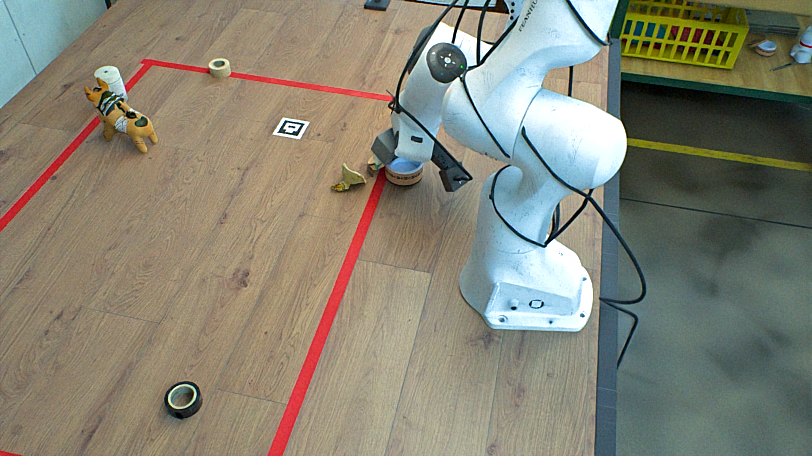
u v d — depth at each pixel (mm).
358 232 1236
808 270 2362
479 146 911
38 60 1995
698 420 1956
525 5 843
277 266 1176
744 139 2869
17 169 1341
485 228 1013
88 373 1023
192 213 1263
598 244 1224
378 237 1228
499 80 861
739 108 3023
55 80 1556
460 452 945
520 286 1051
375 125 1458
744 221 2526
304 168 1357
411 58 1009
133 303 1116
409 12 1800
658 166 2738
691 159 2772
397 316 1106
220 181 1326
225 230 1234
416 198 1301
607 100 1540
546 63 843
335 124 1458
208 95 1525
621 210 2557
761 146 2838
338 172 1350
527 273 1043
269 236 1226
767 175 2710
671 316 2215
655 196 2614
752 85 2749
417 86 1101
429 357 1052
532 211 946
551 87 1567
